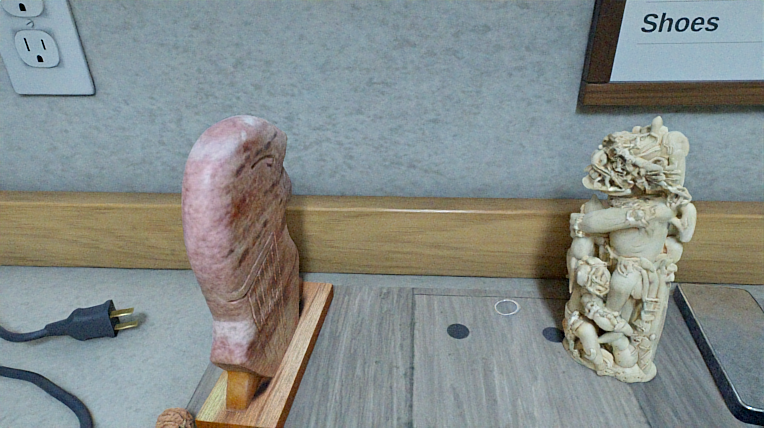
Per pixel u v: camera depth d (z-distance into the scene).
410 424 0.309
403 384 0.338
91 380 0.347
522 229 0.423
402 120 0.416
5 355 0.372
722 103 0.378
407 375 0.345
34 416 0.321
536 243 0.428
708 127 0.402
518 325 0.390
